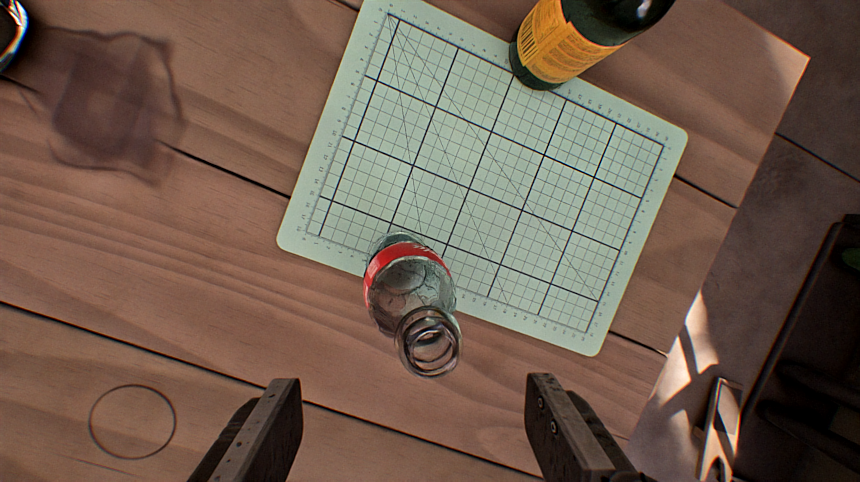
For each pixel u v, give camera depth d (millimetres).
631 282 328
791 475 1314
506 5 287
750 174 332
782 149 1179
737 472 1280
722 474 1189
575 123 302
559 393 97
